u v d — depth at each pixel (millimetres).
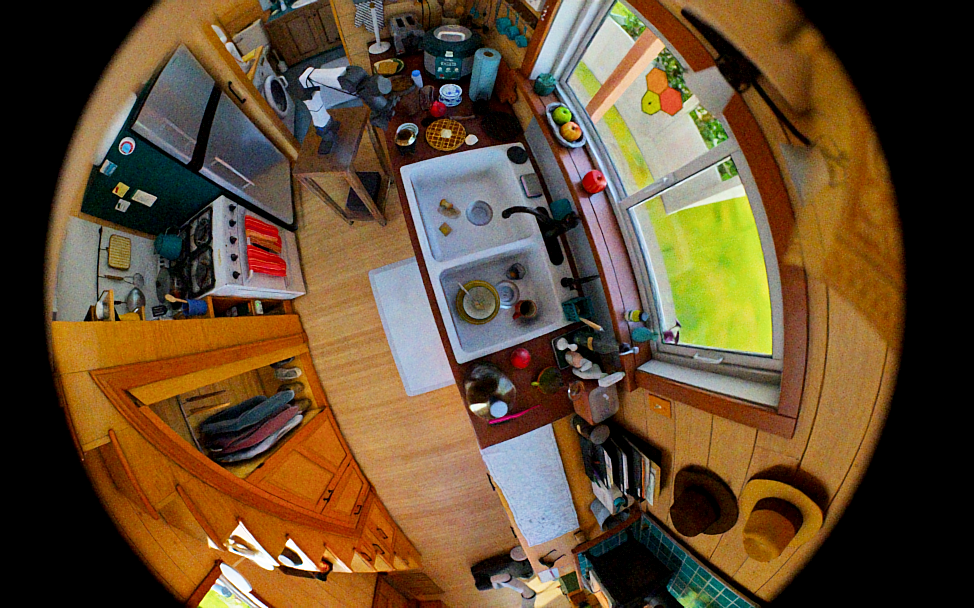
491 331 1185
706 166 418
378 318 1828
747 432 325
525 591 1244
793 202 182
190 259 815
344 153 1001
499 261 1189
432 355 1850
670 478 626
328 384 1743
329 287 1794
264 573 486
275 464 870
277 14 1012
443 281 1142
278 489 783
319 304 1775
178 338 562
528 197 1028
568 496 1028
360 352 1795
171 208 666
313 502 976
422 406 1825
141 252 596
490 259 1090
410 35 878
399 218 1890
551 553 1002
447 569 1701
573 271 1059
